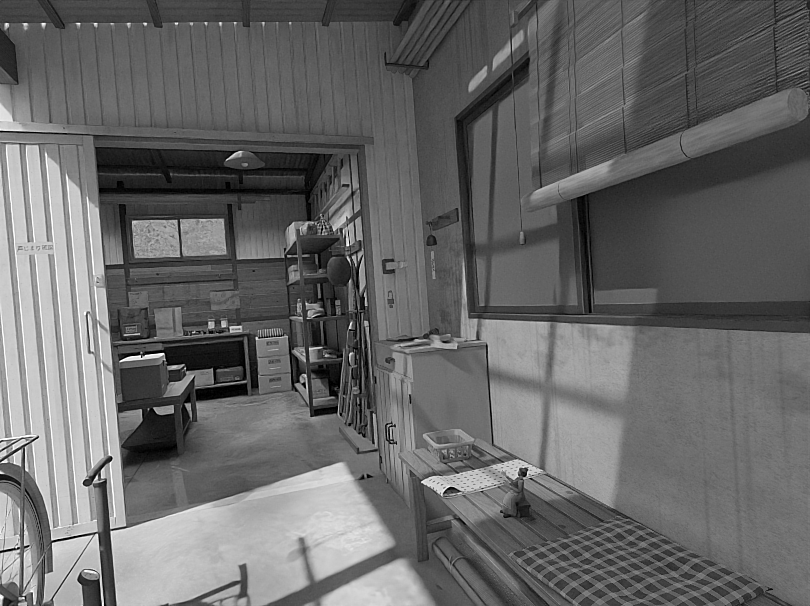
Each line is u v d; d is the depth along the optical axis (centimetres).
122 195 529.3
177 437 364.8
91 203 239.1
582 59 144.3
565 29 152.0
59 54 239.5
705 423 123.8
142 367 355.8
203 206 628.1
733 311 121.5
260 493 277.6
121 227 588.5
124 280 589.8
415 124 300.8
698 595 95.1
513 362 211.1
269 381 592.7
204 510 259.5
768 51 94.2
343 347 519.8
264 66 271.8
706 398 123.0
